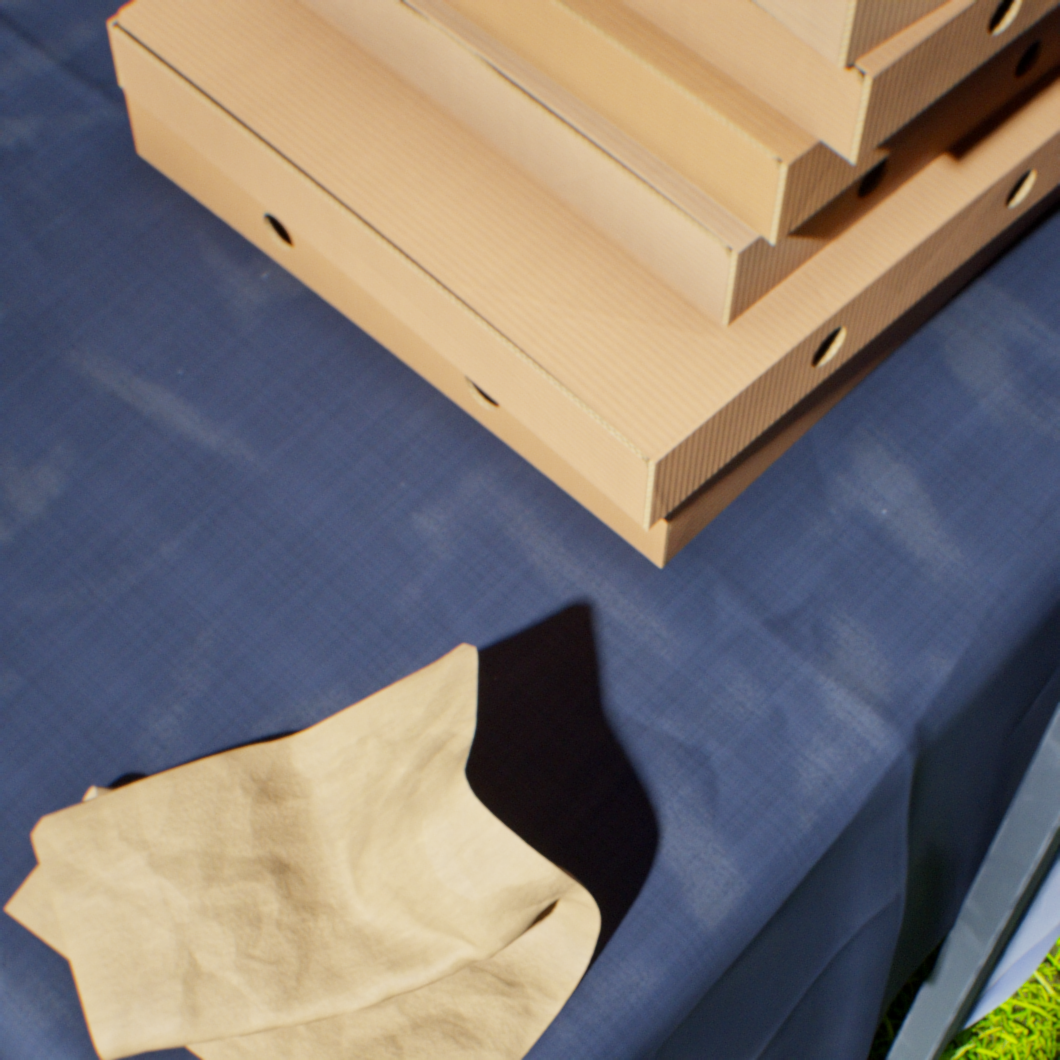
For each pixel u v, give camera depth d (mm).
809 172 724
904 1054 1300
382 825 764
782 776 821
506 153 812
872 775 830
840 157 735
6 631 825
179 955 760
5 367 871
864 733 830
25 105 926
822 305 792
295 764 798
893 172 799
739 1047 899
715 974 810
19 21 947
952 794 927
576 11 730
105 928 760
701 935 798
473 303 783
